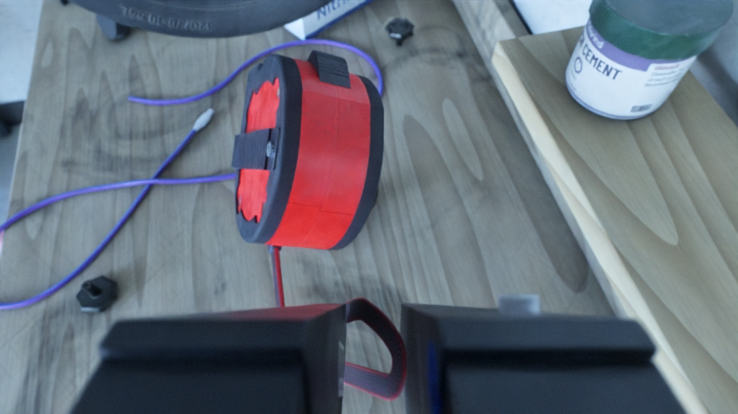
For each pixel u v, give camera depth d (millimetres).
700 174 275
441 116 593
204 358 60
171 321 63
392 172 553
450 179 546
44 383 442
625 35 252
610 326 61
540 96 309
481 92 612
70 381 443
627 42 253
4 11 1448
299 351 59
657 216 262
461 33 669
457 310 91
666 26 243
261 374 58
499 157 560
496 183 541
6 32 1501
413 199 533
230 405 54
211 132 589
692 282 243
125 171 562
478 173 549
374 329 140
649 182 274
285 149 176
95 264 502
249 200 214
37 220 531
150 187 550
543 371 58
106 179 557
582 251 496
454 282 482
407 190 540
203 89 626
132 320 64
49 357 454
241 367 59
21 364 452
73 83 637
